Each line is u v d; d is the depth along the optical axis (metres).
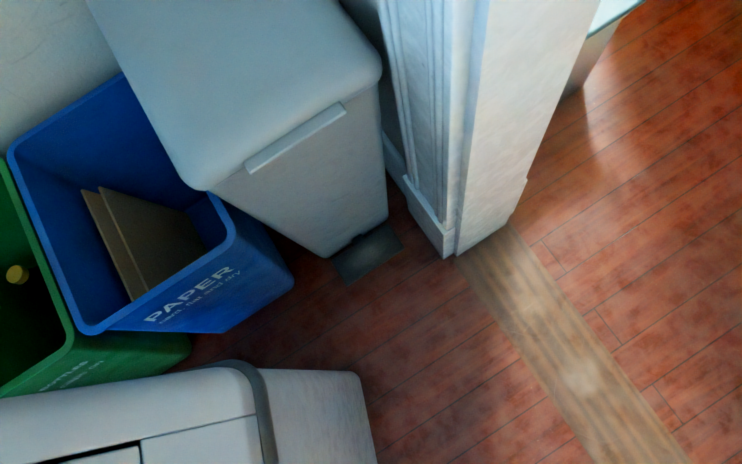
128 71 0.577
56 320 1.065
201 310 0.875
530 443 0.956
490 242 1.063
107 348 0.784
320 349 1.057
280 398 0.499
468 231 0.915
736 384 0.935
